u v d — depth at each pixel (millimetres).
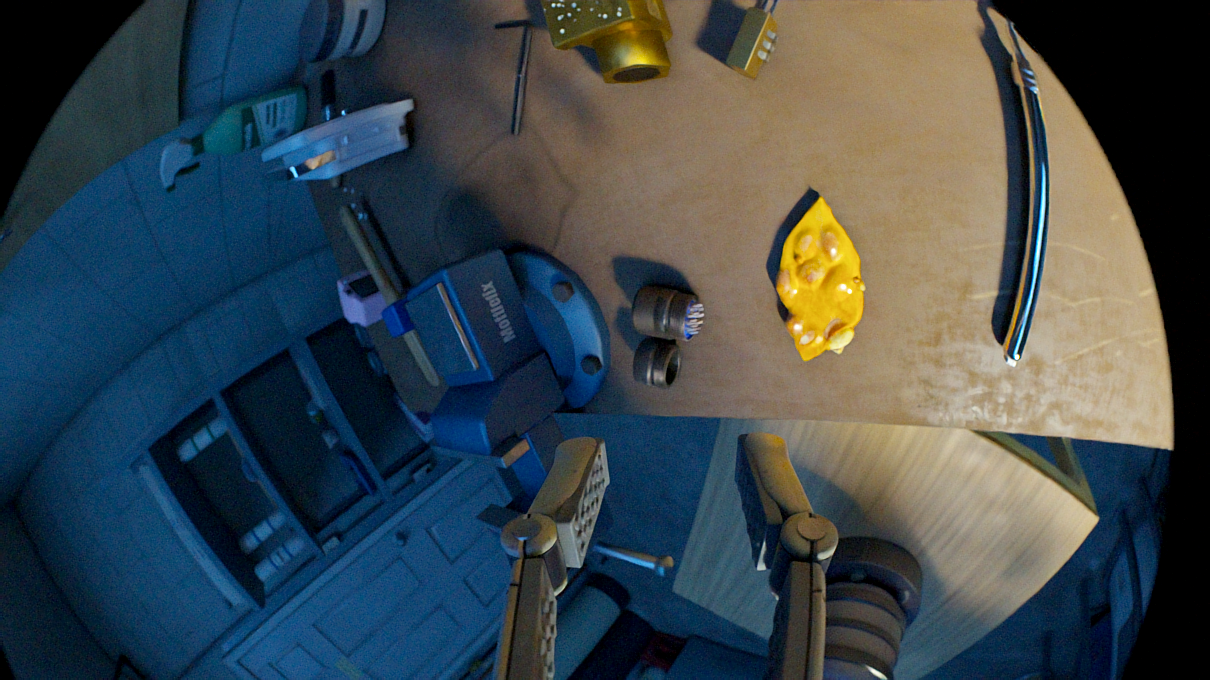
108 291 375
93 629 482
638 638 2532
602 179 208
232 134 273
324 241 1315
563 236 254
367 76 250
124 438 773
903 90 68
